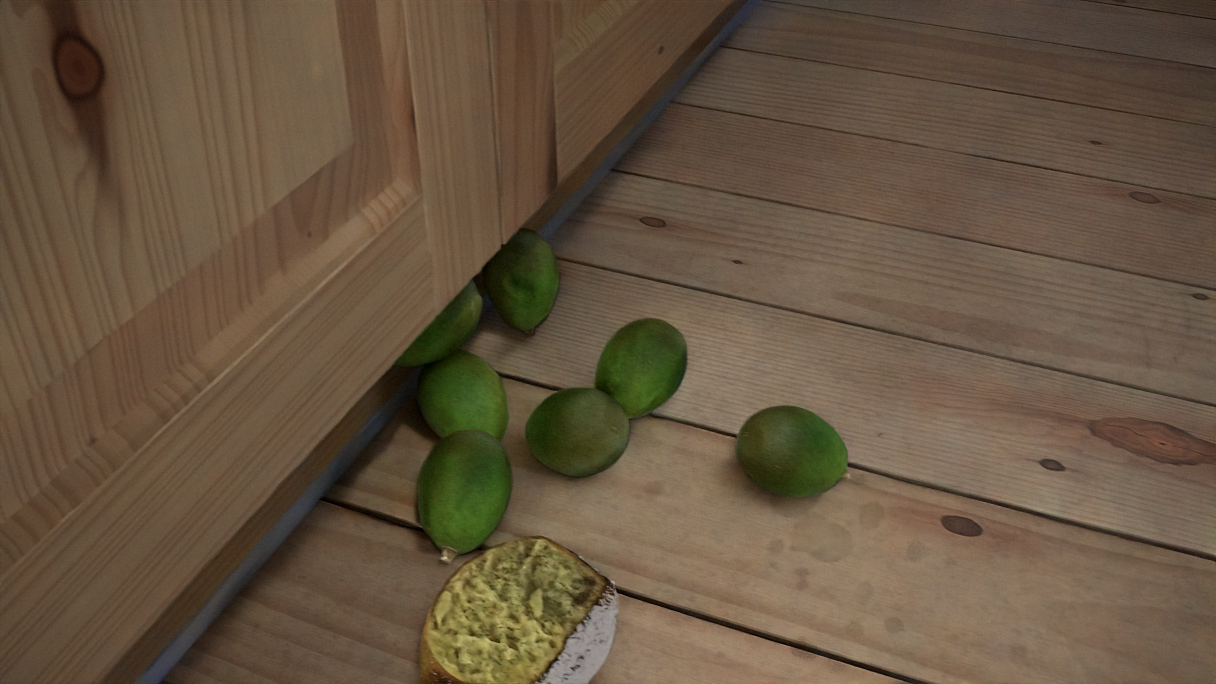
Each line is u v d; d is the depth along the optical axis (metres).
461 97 0.566
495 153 0.618
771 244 0.864
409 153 0.539
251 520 0.600
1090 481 0.663
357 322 0.526
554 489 0.659
